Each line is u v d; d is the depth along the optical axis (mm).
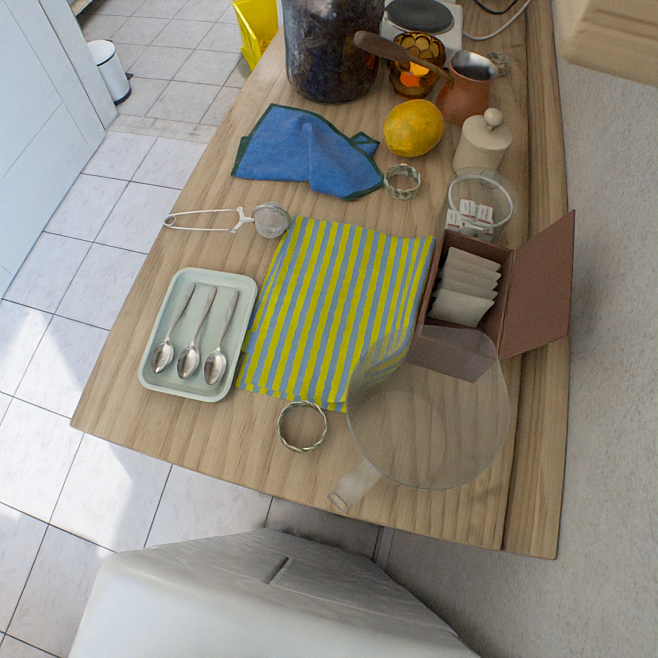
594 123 436
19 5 1200
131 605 278
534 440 379
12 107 1290
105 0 2387
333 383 442
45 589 1081
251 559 487
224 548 509
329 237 509
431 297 483
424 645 283
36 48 1309
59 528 1155
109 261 1541
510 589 386
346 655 269
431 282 415
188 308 472
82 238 1586
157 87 1975
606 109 410
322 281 489
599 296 365
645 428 259
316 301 479
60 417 1295
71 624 1047
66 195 1680
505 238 525
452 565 582
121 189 1689
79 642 268
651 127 319
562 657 271
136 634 270
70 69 1486
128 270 1525
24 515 1164
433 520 390
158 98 1937
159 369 438
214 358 444
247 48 2015
